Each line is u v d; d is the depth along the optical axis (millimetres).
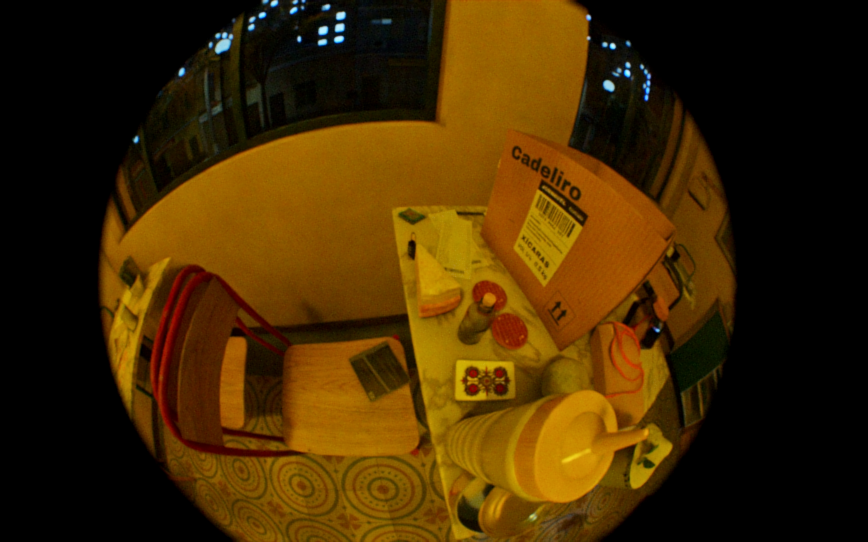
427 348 301
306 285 788
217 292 303
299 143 388
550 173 243
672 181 604
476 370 265
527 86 336
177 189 314
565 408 67
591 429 52
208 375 230
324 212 567
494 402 249
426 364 285
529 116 414
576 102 348
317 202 535
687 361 521
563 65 249
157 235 330
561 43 181
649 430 69
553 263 288
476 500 150
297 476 536
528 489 50
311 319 985
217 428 185
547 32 163
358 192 545
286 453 336
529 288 357
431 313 322
